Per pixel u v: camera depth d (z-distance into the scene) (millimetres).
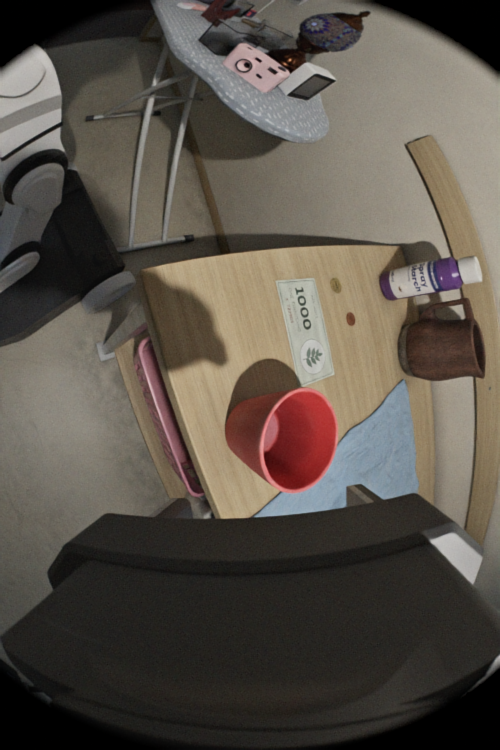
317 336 440
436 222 517
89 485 949
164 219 1015
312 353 434
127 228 1037
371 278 525
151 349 898
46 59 91
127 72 912
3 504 741
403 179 533
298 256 427
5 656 427
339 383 465
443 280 421
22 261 578
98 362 992
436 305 491
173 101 740
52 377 898
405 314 592
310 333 432
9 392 803
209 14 242
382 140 516
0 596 610
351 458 477
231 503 361
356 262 503
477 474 578
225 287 362
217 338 356
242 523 70
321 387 443
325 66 478
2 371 788
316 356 438
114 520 70
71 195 743
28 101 148
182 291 333
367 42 317
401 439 569
